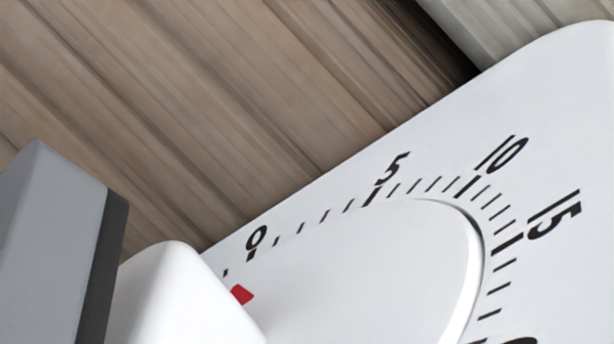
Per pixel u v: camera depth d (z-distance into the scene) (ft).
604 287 0.285
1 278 0.272
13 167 0.330
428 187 0.378
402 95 0.431
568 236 0.310
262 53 0.431
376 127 0.436
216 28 0.429
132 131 0.444
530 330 0.290
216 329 0.343
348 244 0.376
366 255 0.363
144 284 0.344
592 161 0.331
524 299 0.301
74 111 0.444
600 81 0.363
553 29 0.419
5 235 0.287
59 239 0.297
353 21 0.425
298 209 0.426
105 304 0.289
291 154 0.442
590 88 0.363
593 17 0.416
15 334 0.262
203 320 0.341
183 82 0.436
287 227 0.421
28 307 0.271
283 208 0.435
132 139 0.445
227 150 0.443
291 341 0.351
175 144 0.444
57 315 0.275
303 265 0.384
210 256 0.443
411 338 0.314
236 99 0.437
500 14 0.419
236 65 0.433
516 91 0.392
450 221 0.348
